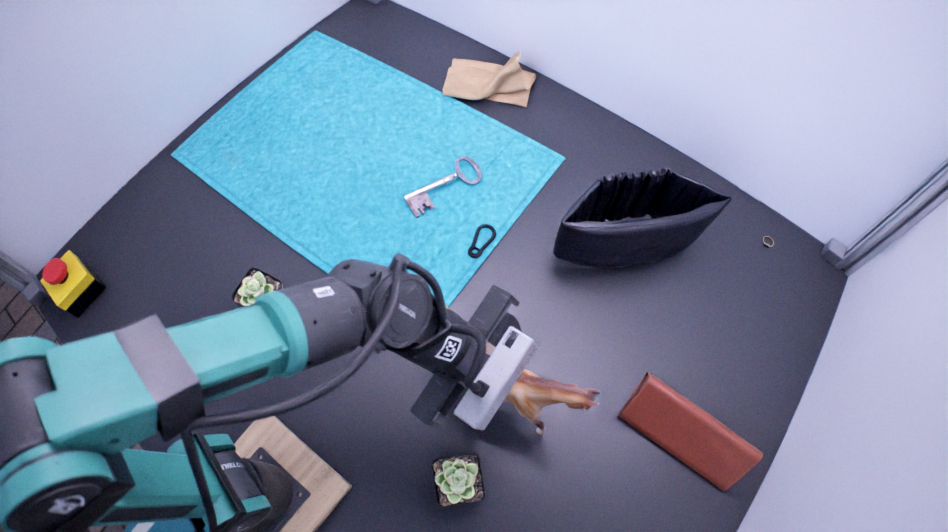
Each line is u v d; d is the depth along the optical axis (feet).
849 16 1.609
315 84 2.960
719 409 2.149
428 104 2.879
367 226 2.533
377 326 1.167
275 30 2.982
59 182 2.293
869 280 2.136
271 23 2.922
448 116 2.839
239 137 2.791
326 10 3.228
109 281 2.415
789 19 1.796
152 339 0.897
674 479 2.024
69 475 0.683
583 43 2.626
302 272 2.439
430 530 1.948
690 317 2.339
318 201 2.597
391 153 2.727
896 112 1.736
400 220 2.547
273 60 3.083
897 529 1.045
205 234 2.532
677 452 2.022
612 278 2.427
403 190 2.624
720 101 2.340
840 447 1.577
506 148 2.741
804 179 2.321
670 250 2.347
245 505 1.475
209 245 2.504
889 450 1.285
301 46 3.114
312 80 2.975
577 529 1.946
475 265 2.441
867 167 2.015
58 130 2.140
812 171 2.254
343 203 2.591
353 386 2.204
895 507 1.104
